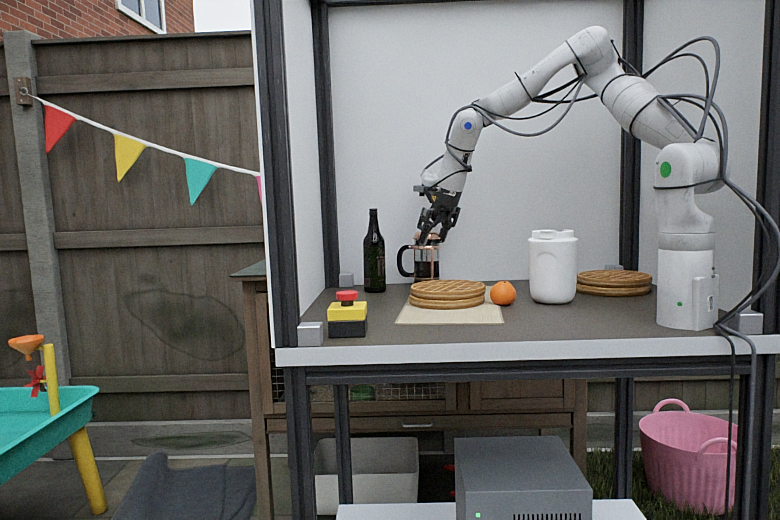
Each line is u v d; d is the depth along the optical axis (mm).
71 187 2391
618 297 1300
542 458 1333
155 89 2313
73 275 2439
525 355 960
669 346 951
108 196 2390
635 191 1519
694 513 1870
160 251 2413
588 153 1549
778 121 900
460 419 1825
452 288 1262
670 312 1008
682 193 965
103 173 2379
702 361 963
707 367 966
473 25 1514
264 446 1862
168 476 2289
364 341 993
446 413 1827
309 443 1003
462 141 1351
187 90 2324
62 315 2448
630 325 1039
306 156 1342
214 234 2373
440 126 1550
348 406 1635
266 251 948
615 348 954
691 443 2179
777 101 897
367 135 1558
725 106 1105
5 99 2353
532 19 1508
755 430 977
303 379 986
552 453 1356
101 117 2348
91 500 2036
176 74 2294
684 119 1008
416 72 1533
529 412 1817
